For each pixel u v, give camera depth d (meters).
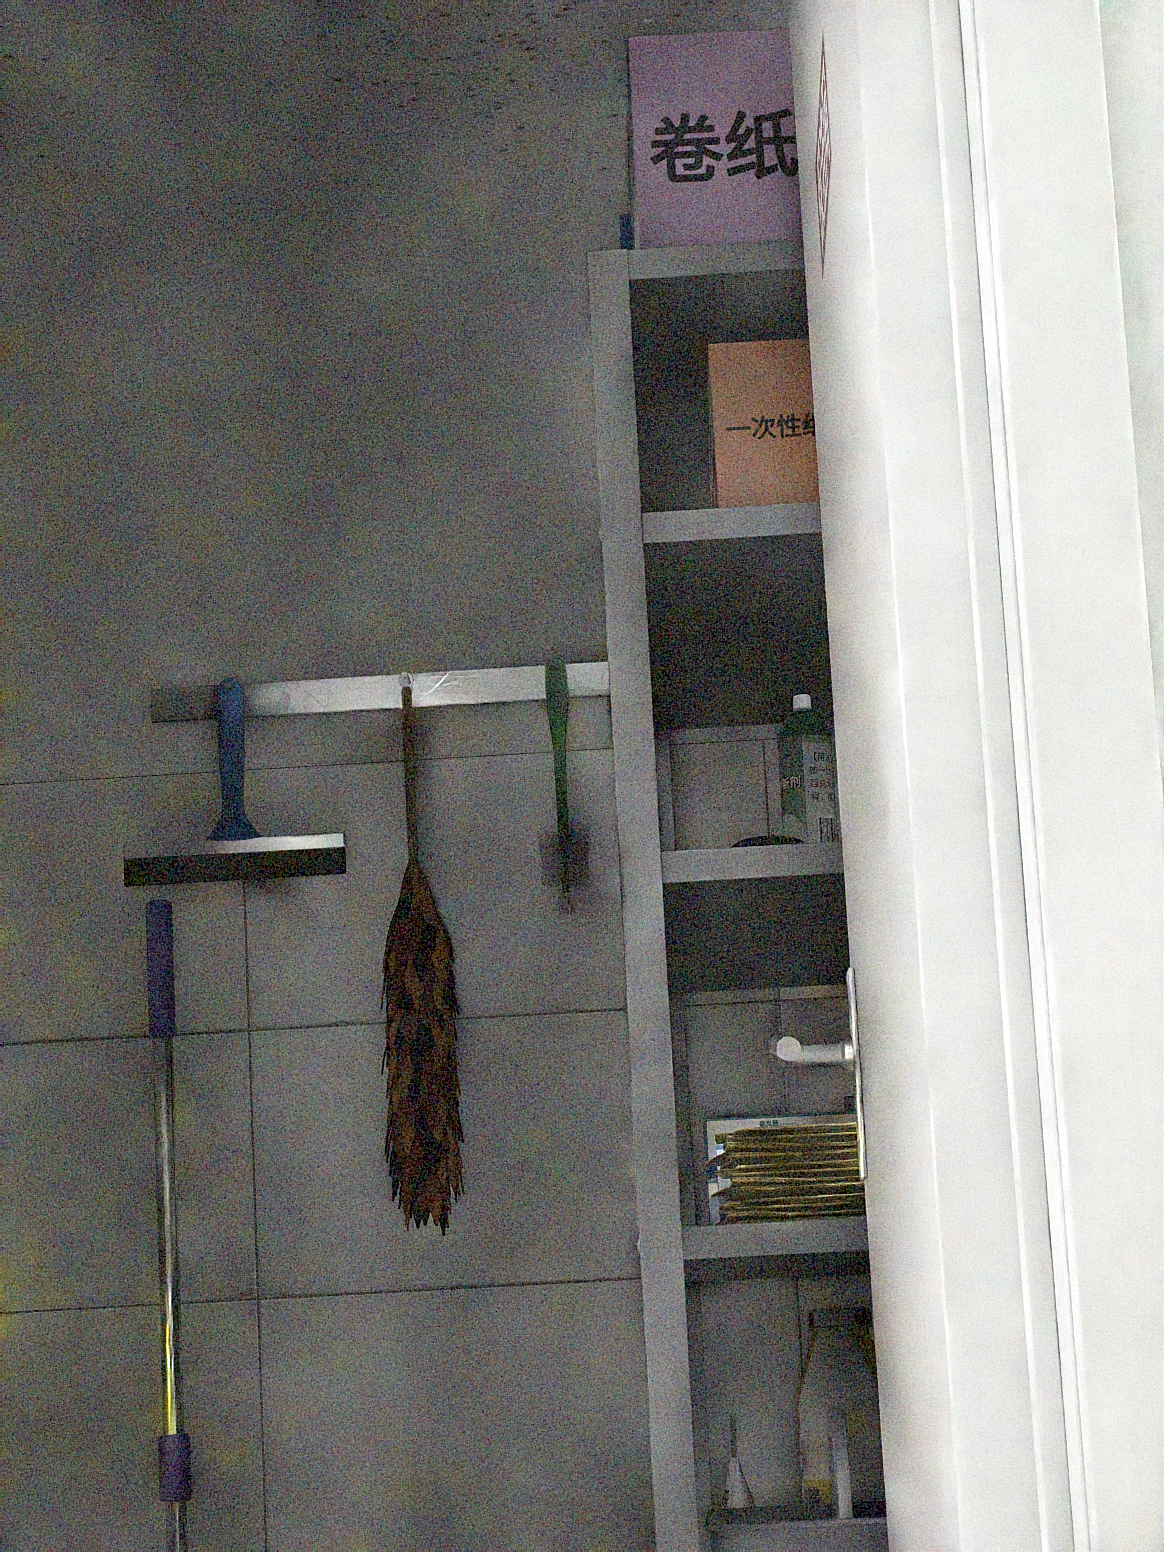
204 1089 3.776
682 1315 2.802
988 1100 1.563
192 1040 3.786
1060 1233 1.431
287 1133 3.763
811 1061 2.393
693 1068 3.754
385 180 3.950
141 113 3.979
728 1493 3.366
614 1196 3.734
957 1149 1.559
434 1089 3.664
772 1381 3.692
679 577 3.053
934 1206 1.570
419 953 3.696
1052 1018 1.434
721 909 3.055
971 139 1.551
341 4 3.990
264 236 3.946
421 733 3.836
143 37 3.995
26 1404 3.726
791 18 2.537
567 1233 3.730
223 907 3.810
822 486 2.459
